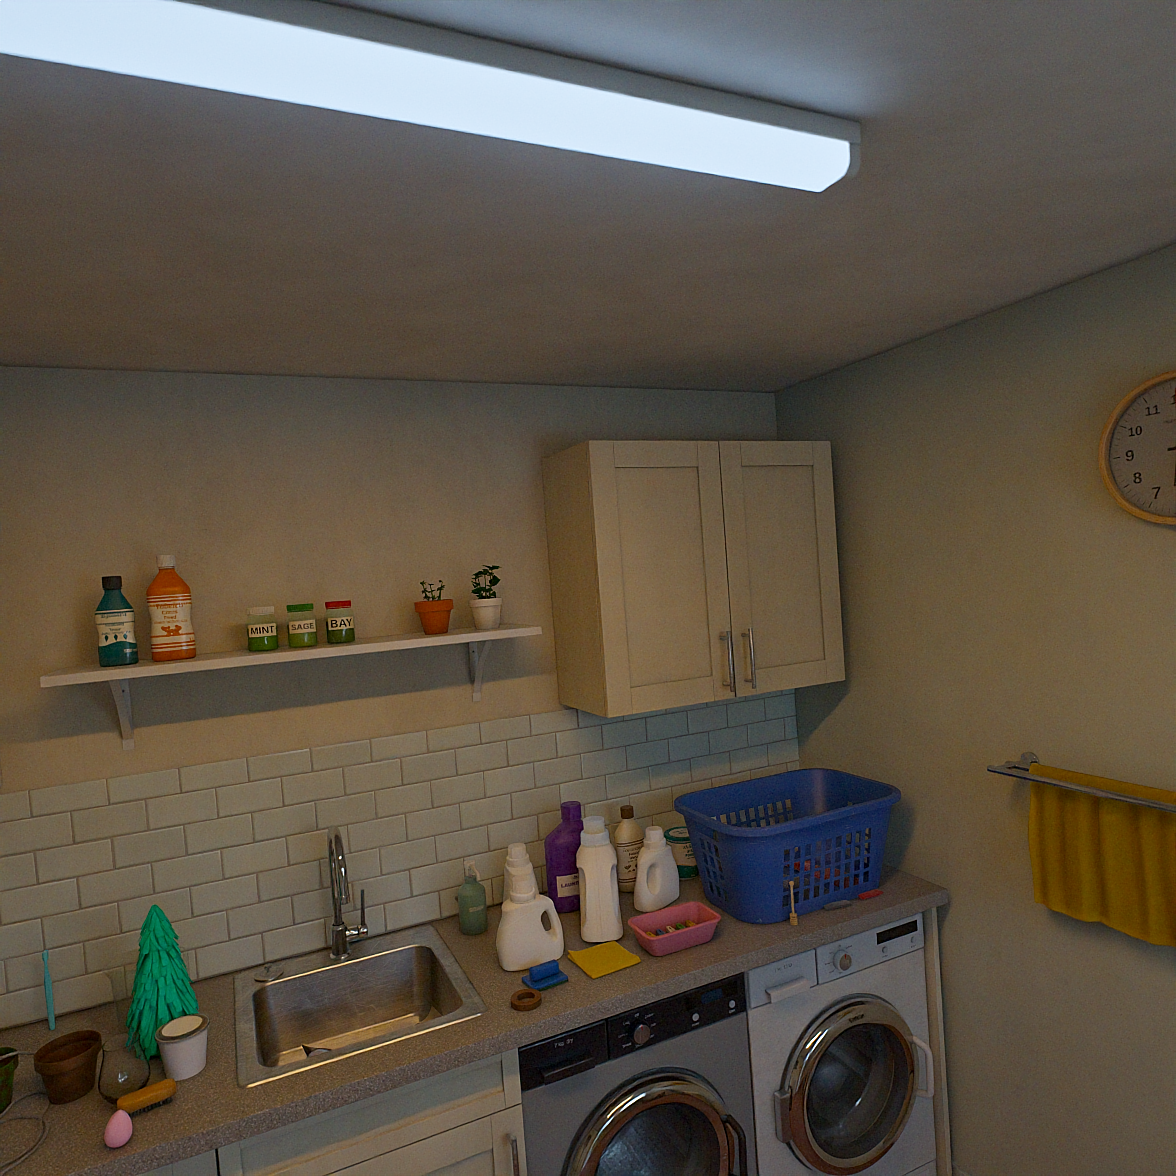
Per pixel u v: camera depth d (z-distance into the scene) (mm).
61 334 1609
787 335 2001
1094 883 1738
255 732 2007
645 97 898
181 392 1938
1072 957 1874
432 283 1481
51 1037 1740
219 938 1964
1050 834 1817
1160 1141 1723
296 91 781
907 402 2183
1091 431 1735
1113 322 1675
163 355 1794
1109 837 1690
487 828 2256
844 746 2517
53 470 1828
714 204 1240
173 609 1796
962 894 2148
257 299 1497
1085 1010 1855
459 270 1429
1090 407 1733
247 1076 1542
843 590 2465
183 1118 1434
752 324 1886
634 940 1994
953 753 2137
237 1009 1793
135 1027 1618
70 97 867
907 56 903
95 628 1862
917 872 2285
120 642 1757
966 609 2063
